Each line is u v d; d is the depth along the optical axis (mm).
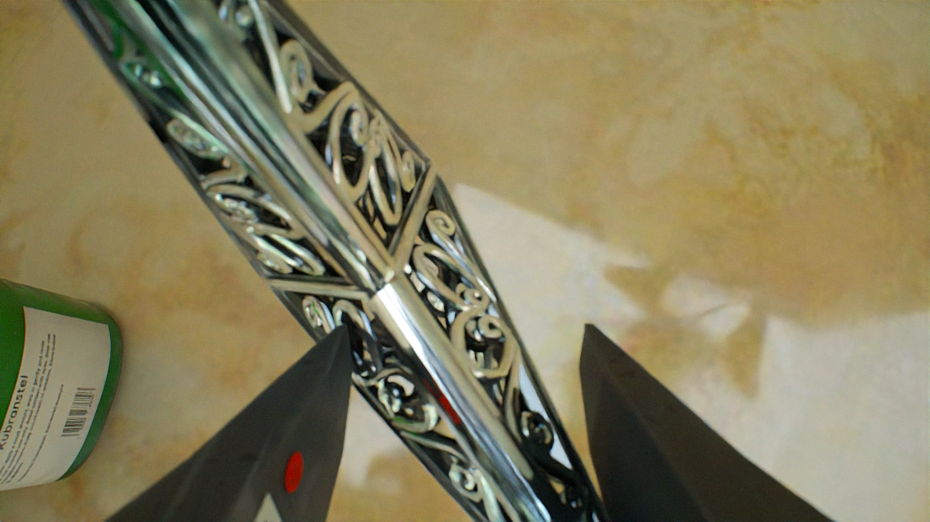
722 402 211
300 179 61
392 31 252
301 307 112
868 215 224
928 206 224
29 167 248
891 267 219
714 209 228
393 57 249
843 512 199
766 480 60
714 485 60
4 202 245
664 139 235
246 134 53
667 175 232
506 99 242
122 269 234
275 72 57
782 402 210
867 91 236
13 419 164
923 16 244
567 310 222
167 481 60
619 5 250
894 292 217
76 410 195
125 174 244
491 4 253
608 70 243
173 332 227
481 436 78
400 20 254
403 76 247
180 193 240
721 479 61
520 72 245
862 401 208
